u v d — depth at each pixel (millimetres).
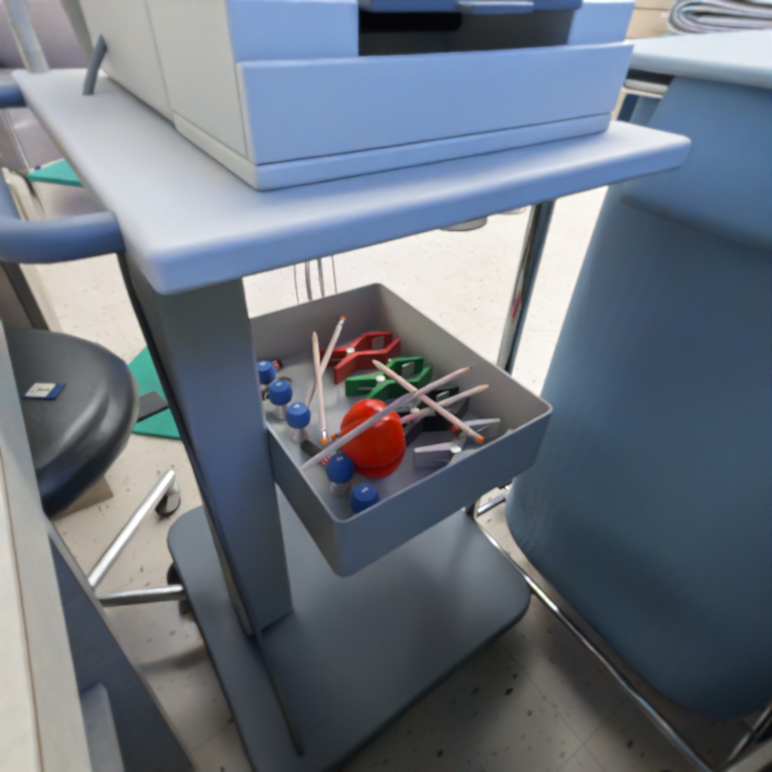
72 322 1533
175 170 252
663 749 742
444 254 2022
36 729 103
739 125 379
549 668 816
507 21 328
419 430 608
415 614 721
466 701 774
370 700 636
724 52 414
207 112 250
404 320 720
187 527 818
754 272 424
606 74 320
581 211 2456
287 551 791
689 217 420
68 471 478
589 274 556
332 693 640
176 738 546
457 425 561
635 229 492
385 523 451
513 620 723
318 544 482
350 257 1967
